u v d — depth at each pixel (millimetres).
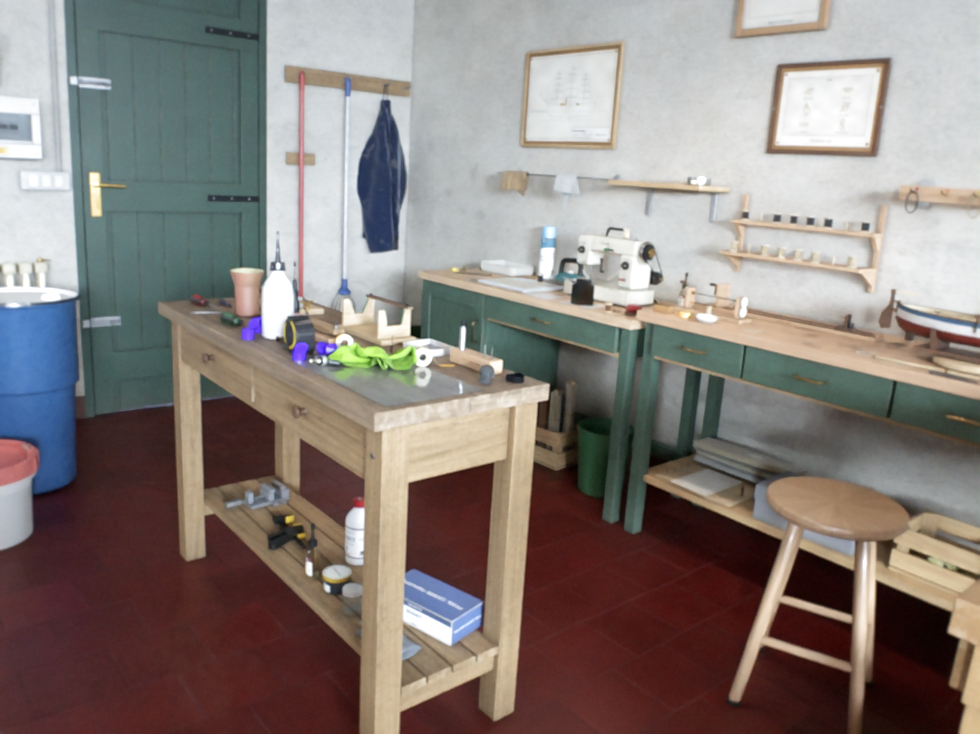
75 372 2811
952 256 2296
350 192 4224
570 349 3576
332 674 1902
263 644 2002
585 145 3359
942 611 2358
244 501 2321
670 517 2925
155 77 3495
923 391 1938
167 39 3474
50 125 3253
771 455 2834
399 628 1523
